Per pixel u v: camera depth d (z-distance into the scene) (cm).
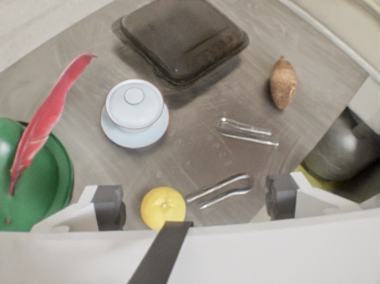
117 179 58.8
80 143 60.9
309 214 12.2
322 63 76.6
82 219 12.2
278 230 8.8
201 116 66.2
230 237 8.7
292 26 80.7
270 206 14.0
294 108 69.8
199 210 58.2
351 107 125.7
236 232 8.9
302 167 169.6
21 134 48.5
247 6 81.8
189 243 8.6
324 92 72.8
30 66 66.9
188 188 59.6
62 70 67.3
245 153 63.9
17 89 64.2
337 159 141.2
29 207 50.4
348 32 105.5
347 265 7.2
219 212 58.4
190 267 7.7
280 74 66.2
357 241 7.9
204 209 58.3
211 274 7.5
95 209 12.7
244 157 63.5
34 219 52.2
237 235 8.7
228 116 67.0
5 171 46.3
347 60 78.4
